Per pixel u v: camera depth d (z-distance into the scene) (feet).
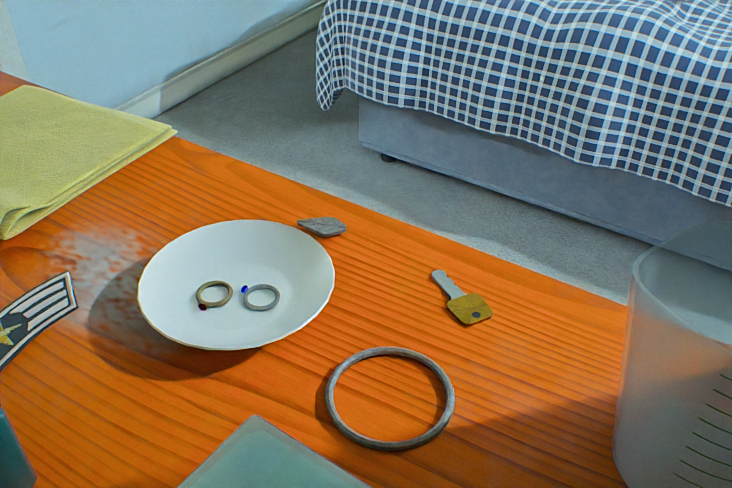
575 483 1.100
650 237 5.891
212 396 1.231
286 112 8.050
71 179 1.712
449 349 1.319
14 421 1.186
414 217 6.500
